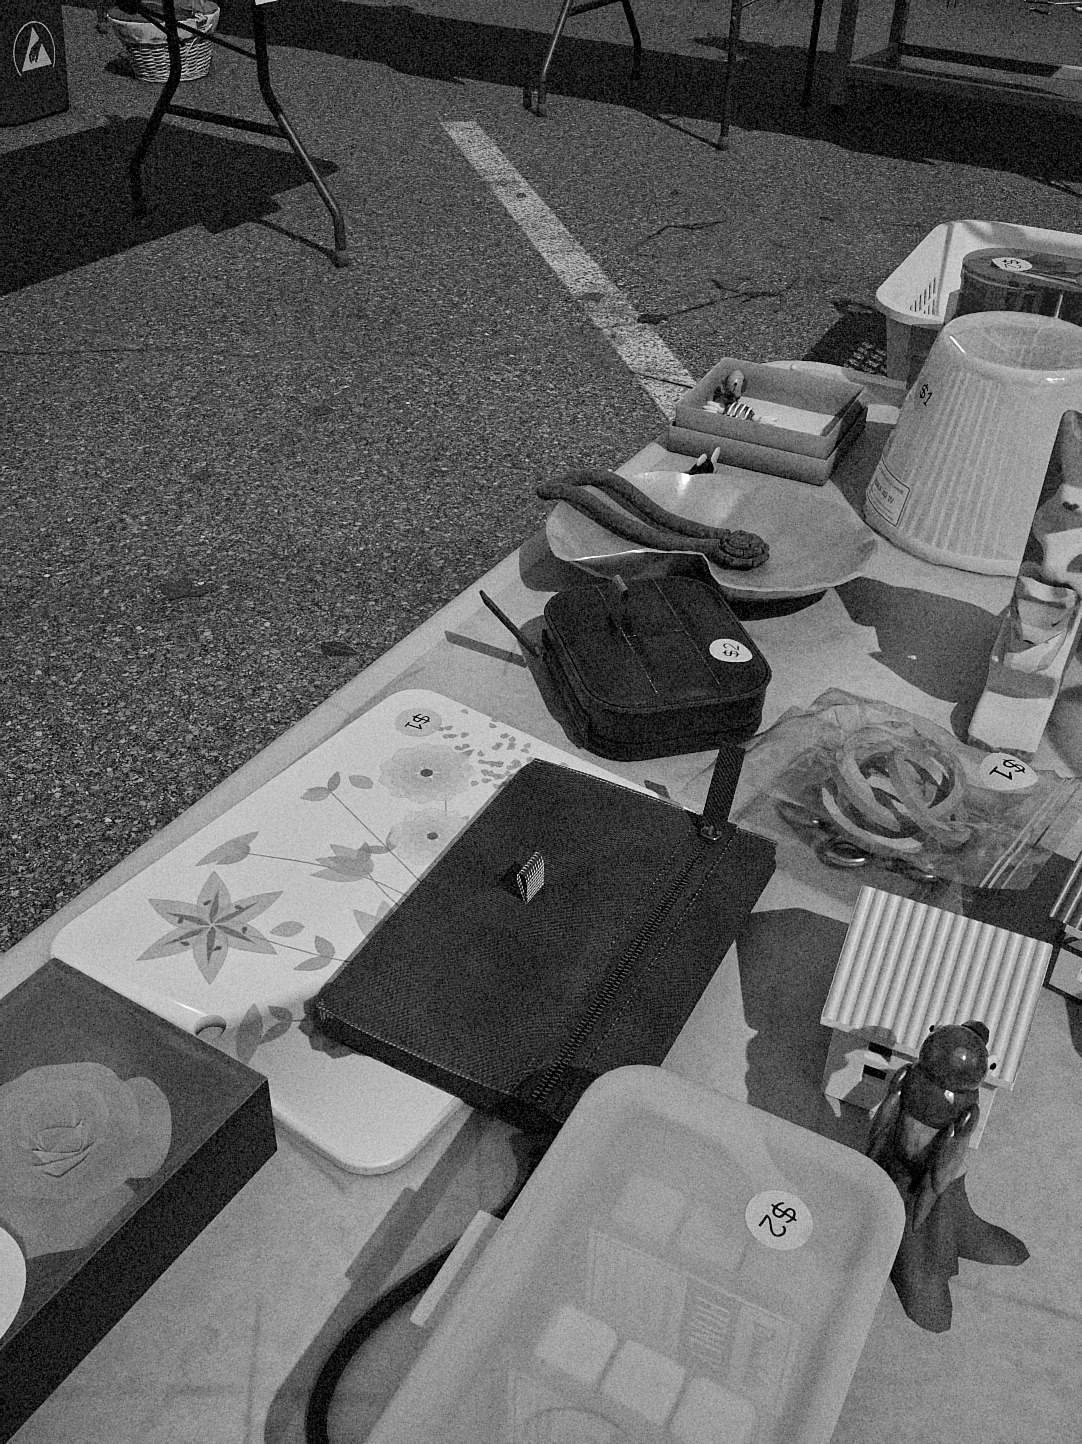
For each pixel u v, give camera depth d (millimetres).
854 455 860
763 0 5994
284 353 2834
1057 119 4497
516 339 2928
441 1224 427
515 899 504
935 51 4664
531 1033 457
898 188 3861
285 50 4995
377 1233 425
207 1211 422
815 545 738
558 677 636
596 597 652
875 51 4597
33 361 2763
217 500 2331
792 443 820
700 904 511
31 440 2487
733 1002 502
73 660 1949
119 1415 380
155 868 540
